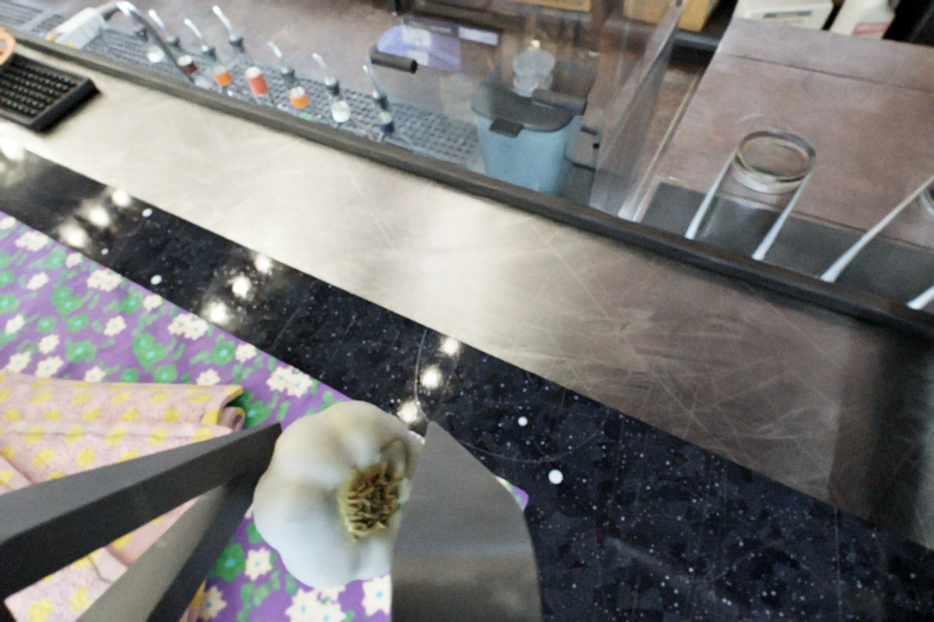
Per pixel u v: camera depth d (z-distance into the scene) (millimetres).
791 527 234
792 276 302
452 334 324
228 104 461
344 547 121
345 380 300
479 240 361
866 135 575
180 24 2719
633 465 256
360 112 2136
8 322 353
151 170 444
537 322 321
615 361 301
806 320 301
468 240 362
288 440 122
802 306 306
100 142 473
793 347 293
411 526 72
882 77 620
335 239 377
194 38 2626
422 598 61
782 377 285
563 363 305
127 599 102
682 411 282
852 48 653
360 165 416
